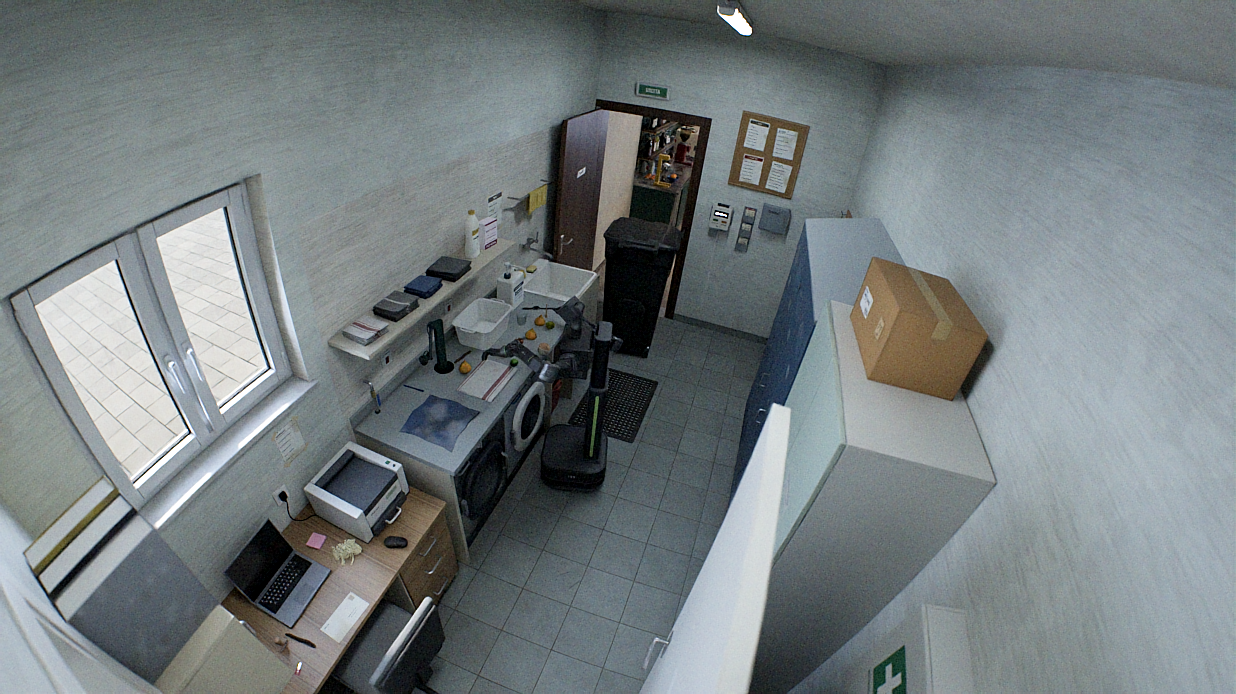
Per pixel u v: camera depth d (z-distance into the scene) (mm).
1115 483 673
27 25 448
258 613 1551
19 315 703
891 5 1179
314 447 2065
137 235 1063
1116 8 449
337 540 1947
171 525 1277
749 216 4565
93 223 843
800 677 1941
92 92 709
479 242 2942
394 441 2310
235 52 1110
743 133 4174
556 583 2732
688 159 8189
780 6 1850
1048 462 915
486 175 2980
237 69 1146
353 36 1566
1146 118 676
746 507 893
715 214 4561
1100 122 855
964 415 1347
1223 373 455
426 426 2431
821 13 1754
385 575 1866
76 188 760
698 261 4991
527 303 3575
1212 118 475
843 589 1501
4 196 555
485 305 3259
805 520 1367
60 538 562
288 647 1480
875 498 1251
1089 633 596
